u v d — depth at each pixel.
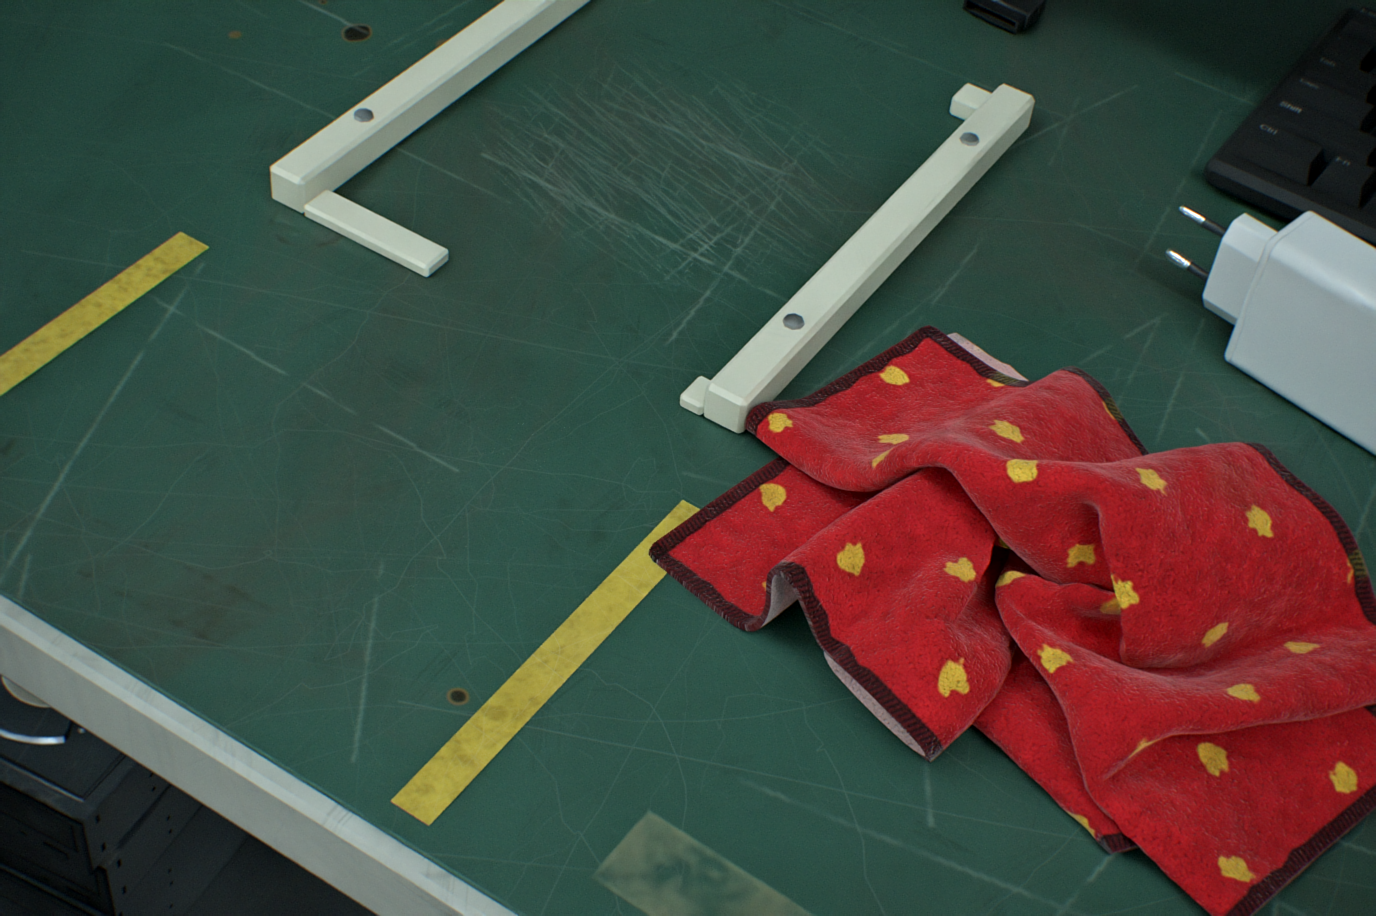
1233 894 0.492
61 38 0.709
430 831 0.493
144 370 0.596
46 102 0.682
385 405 0.595
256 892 1.139
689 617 0.549
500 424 0.594
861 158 0.704
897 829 0.506
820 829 0.504
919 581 0.529
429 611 0.541
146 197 0.652
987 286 0.661
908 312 0.648
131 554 0.546
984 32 0.769
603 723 0.521
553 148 0.691
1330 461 0.617
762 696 0.532
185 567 0.544
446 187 0.671
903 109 0.728
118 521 0.553
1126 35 0.777
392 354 0.611
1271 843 0.508
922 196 0.669
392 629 0.536
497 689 0.525
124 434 0.577
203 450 0.575
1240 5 0.800
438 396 0.600
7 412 0.579
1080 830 0.511
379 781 0.501
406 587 0.547
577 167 0.685
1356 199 0.688
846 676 0.534
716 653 0.541
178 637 0.527
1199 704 0.507
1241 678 0.522
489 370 0.610
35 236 0.634
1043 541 0.529
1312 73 0.734
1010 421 0.555
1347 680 0.523
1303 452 0.619
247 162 0.670
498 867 0.487
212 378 0.596
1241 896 0.492
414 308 0.627
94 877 1.003
